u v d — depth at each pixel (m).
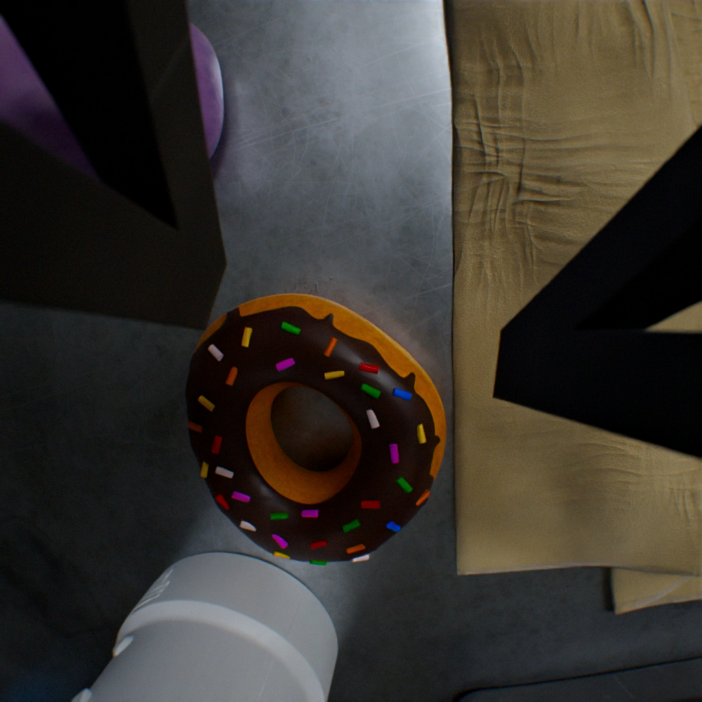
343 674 0.243
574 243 0.171
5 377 0.232
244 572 0.221
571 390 0.051
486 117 0.178
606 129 0.161
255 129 0.194
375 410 0.172
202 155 0.052
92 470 0.236
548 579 0.218
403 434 0.173
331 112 0.189
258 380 0.178
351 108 0.188
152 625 0.193
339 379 0.170
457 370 0.202
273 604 0.209
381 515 0.174
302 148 0.193
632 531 0.191
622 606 0.207
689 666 0.210
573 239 0.170
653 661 0.221
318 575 0.232
